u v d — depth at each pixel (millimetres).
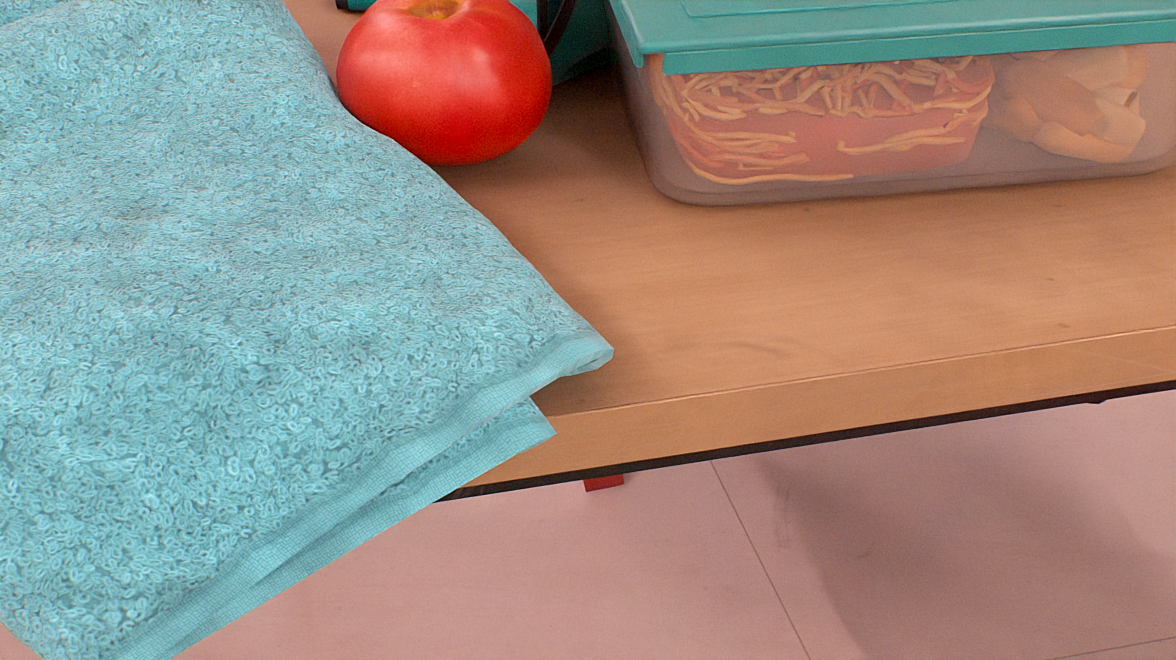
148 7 373
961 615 1140
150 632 266
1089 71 381
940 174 392
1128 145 384
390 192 341
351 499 272
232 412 273
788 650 1111
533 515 1249
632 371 316
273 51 374
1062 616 1138
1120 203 377
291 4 509
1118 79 382
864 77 367
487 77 358
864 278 348
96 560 265
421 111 360
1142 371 337
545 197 385
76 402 272
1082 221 369
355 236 320
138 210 323
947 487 1272
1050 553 1198
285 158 343
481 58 358
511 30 367
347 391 277
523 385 285
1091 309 334
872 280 347
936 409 330
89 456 268
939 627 1129
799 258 356
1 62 357
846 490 1270
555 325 300
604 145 411
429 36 357
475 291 305
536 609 1153
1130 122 378
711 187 388
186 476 269
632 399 308
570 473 363
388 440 275
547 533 1229
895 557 1197
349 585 1180
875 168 382
